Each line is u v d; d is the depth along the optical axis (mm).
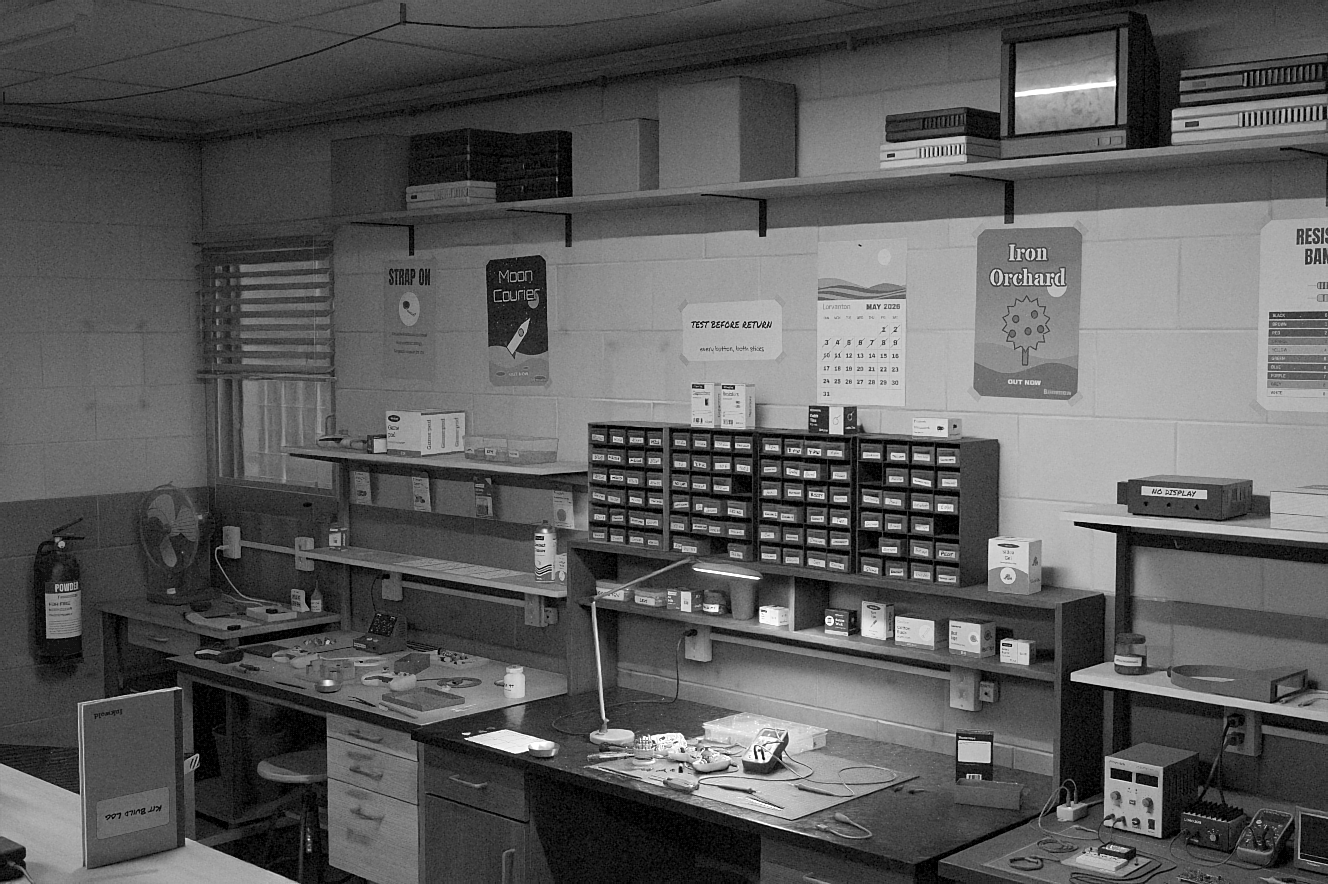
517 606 5146
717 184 4130
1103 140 3398
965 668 3962
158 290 6177
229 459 6375
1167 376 3610
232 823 5514
